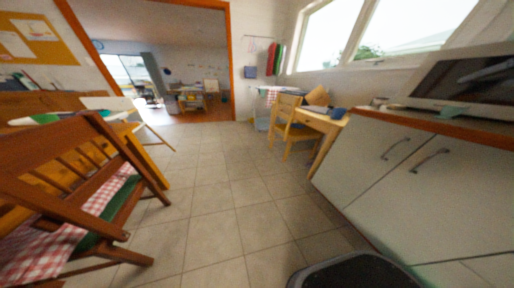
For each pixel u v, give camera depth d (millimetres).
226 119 2985
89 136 419
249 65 2230
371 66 1066
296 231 790
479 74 319
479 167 344
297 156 1574
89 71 1819
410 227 497
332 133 854
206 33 3518
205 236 757
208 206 936
